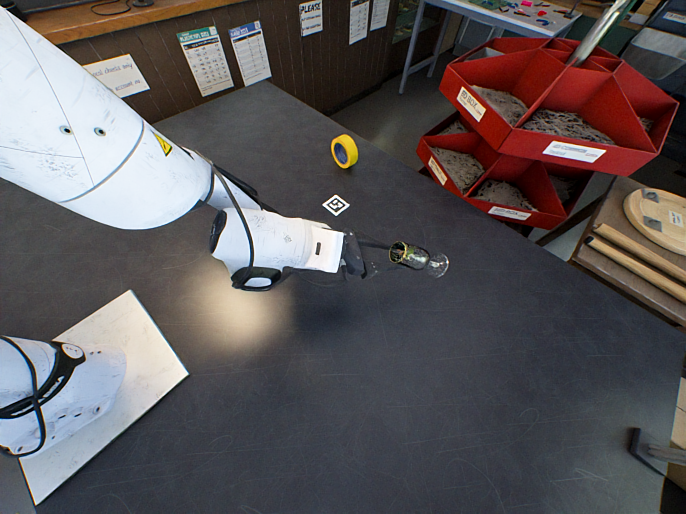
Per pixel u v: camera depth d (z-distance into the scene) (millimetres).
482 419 521
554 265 727
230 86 1452
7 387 346
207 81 1349
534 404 540
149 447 472
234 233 318
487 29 2710
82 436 467
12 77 141
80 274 642
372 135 2166
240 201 394
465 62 832
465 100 808
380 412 519
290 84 1736
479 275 698
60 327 574
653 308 682
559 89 748
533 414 530
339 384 542
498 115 706
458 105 842
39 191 182
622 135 701
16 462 973
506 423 520
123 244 693
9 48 139
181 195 245
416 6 2735
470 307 648
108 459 460
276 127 1002
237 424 497
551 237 1216
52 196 187
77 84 166
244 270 371
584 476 481
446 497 456
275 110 1063
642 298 685
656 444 503
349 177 874
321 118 1049
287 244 355
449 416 521
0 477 949
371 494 453
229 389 527
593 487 473
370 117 2306
